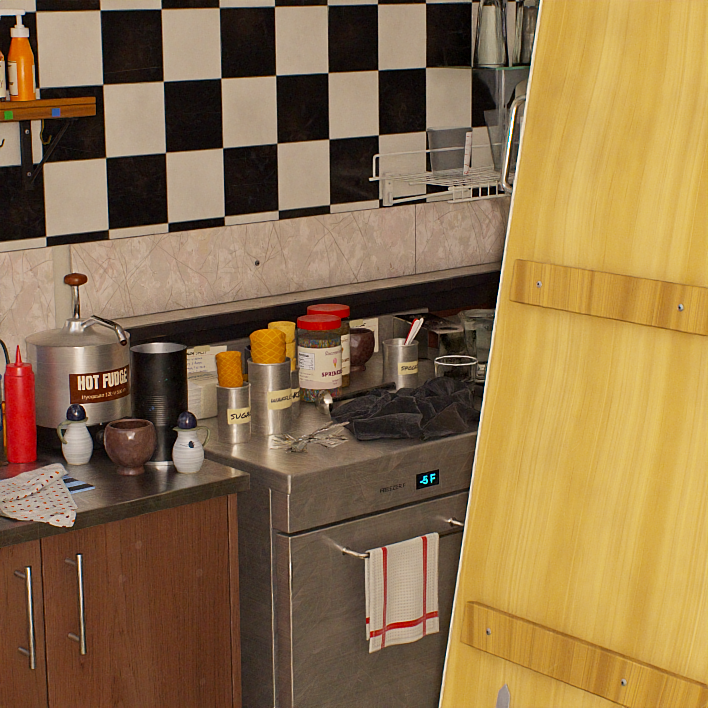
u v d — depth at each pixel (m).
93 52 3.470
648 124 1.740
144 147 3.578
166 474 3.070
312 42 3.812
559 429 1.807
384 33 3.938
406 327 3.942
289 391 3.336
